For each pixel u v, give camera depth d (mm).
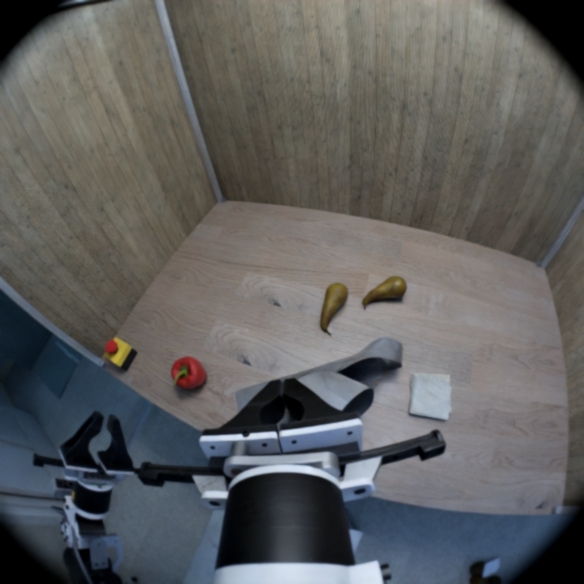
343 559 59
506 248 723
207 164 946
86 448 227
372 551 757
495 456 401
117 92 493
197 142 869
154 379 640
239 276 819
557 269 584
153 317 768
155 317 767
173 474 119
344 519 81
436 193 714
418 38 379
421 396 519
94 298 645
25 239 407
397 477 433
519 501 315
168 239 890
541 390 452
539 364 493
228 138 838
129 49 448
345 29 427
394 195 791
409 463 445
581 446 294
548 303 590
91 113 455
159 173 757
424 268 745
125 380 645
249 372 627
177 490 1021
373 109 591
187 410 582
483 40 304
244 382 613
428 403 507
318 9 399
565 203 479
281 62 558
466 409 486
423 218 808
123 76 483
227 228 977
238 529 71
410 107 542
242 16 455
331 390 224
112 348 622
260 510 76
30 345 1501
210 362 655
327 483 93
